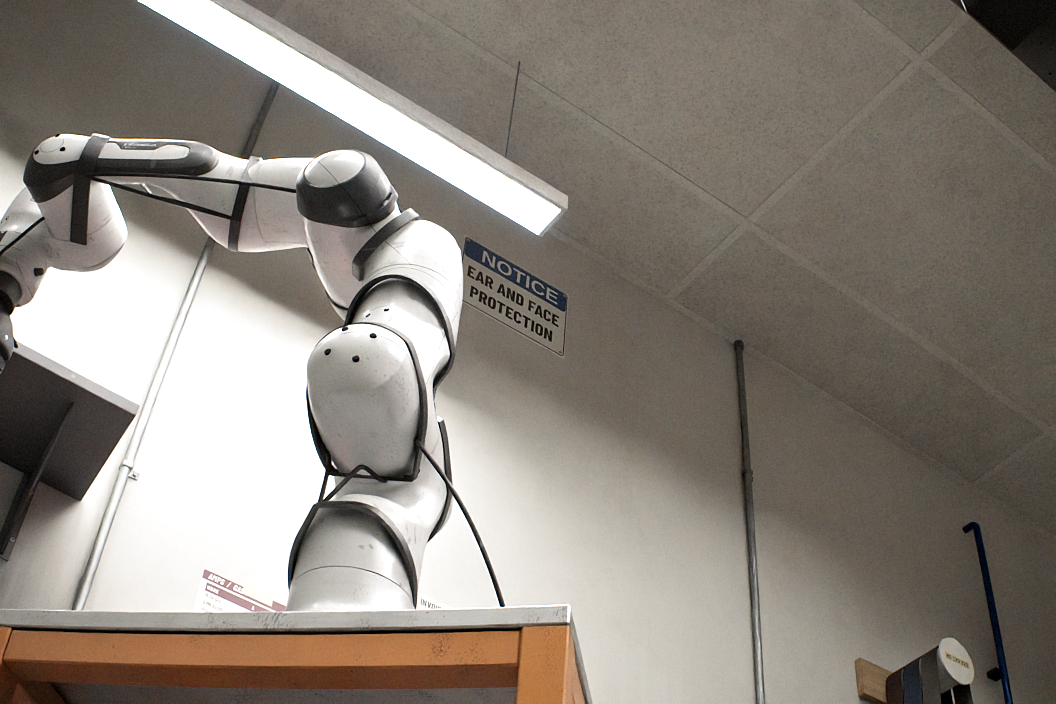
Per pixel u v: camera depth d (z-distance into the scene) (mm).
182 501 2058
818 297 3304
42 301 2108
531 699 767
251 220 1483
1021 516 3875
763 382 3408
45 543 1845
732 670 2646
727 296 3318
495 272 2962
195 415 2182
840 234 3159
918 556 3380
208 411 2205
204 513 2072
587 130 2988
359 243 1383
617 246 3223
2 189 2189
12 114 2308
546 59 2860
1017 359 3419
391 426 1135
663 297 3326
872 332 3379
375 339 1132
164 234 2386
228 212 1482
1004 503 3841
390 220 1388
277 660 814
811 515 3175
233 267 2452
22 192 1577
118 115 2493
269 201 1476
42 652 840
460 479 2496
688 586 2723
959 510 3678
